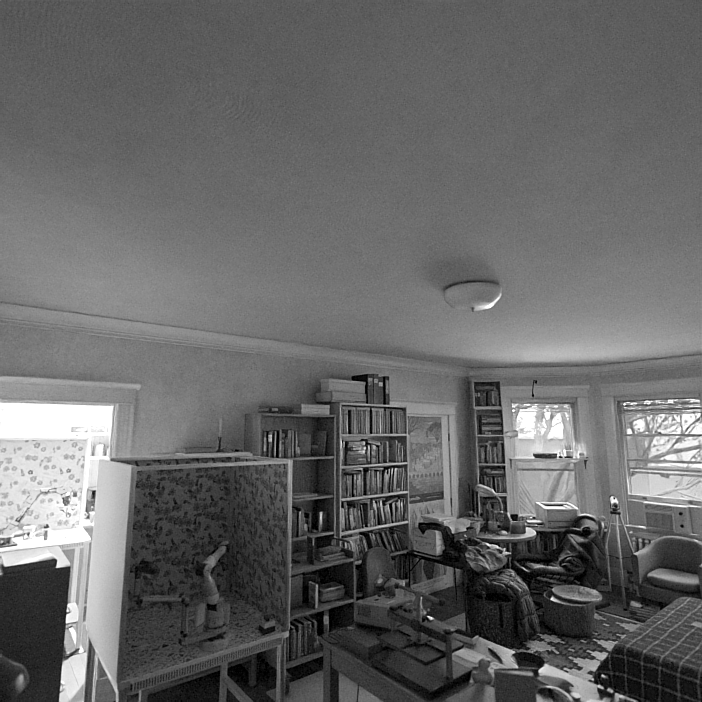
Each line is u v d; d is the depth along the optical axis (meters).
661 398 5.283
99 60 1.013
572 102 1.146
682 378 5.122
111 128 1.244
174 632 2.518
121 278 2.479
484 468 5.765
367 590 3.805
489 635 3.845
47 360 3.146
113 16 0.904
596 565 4.624
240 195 1.604
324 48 0.984
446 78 1.068
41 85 1.085
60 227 1.852
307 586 3.606
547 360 5.416
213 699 3.139
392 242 2.008
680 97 1.126
